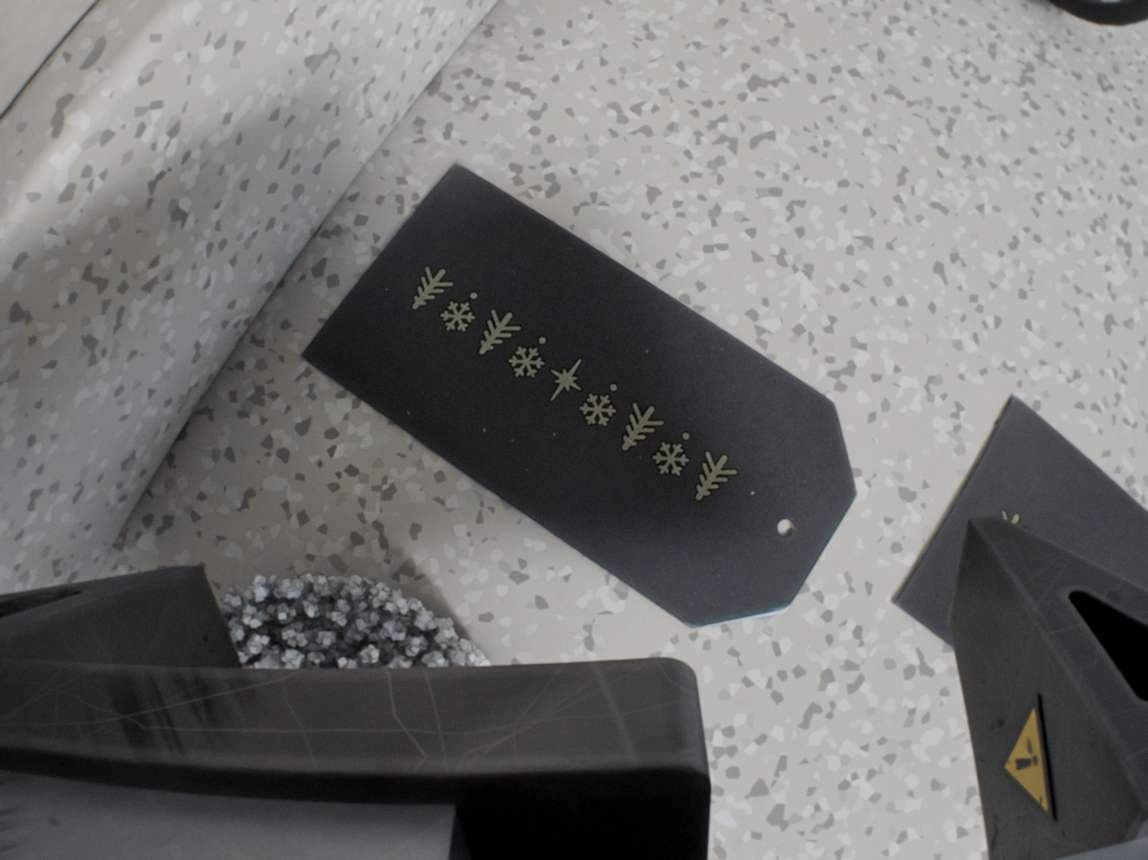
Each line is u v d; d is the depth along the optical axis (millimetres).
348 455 148
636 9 170
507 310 154
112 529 140
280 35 111
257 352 153
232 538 145
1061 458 148
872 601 143
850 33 169
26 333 95
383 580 144
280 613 126
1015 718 79
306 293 155
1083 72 169
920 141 163
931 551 144
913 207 160
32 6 86
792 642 141
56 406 109
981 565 89
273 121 123
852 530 146
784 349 153
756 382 151
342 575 144
